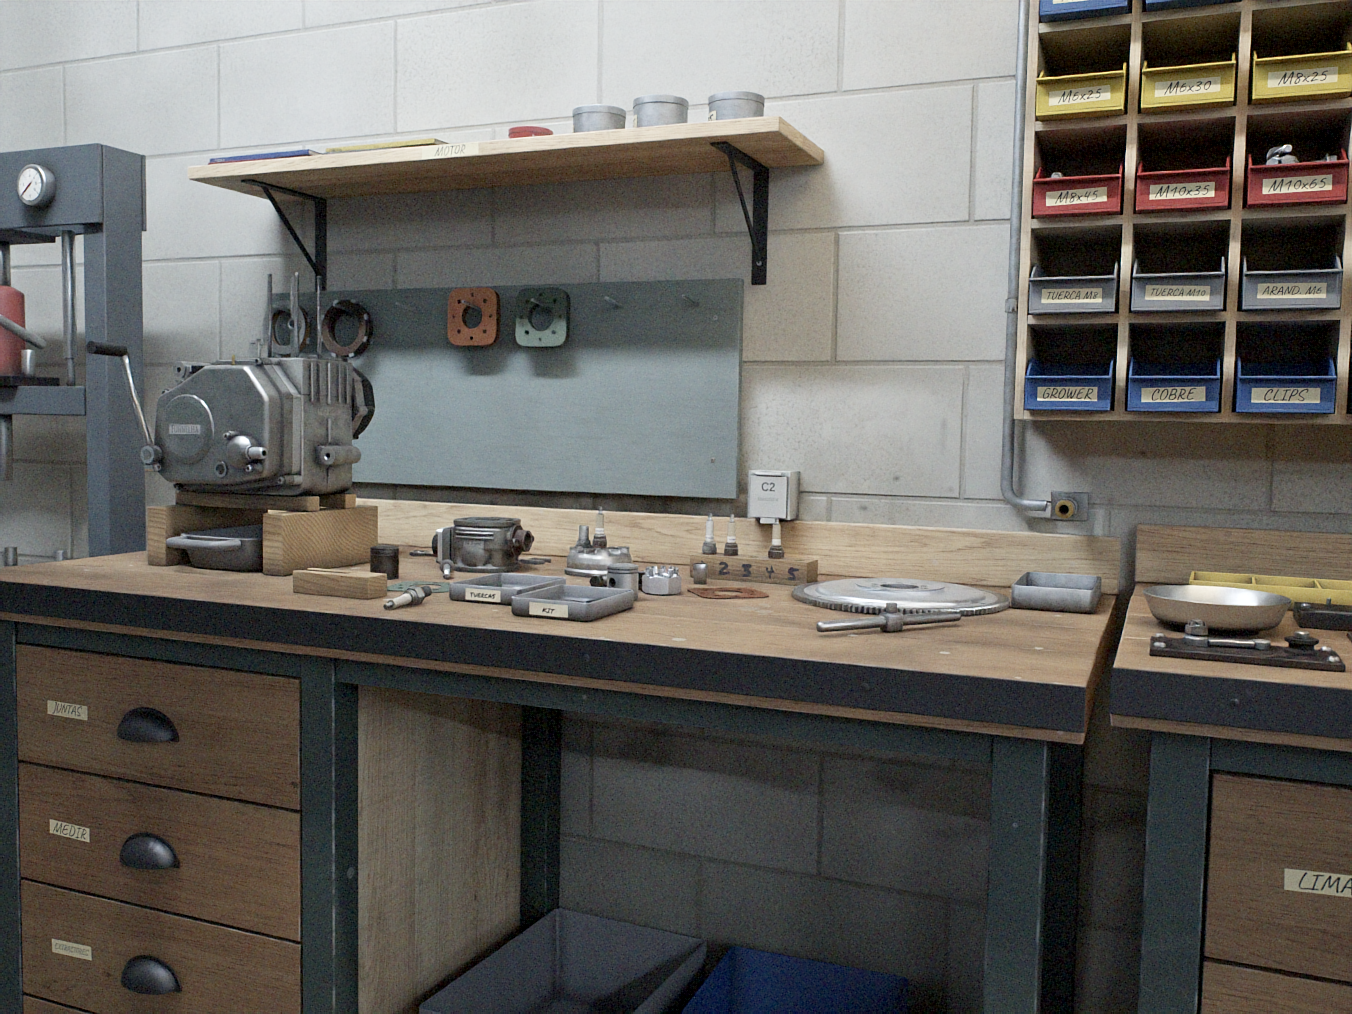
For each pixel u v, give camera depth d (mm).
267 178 1973
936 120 1725
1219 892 1071
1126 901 1684
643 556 1925
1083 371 1657
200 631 1469
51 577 1638
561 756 2029
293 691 1472
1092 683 1165
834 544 1800
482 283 2036
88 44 2356
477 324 2010
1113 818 1685
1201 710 1029
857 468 1800
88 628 1548
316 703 1459
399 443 2086
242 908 1525
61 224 2003
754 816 1897
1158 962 1095
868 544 1779
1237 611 1192
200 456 1715
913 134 1739
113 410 2012
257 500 1763
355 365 2113
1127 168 1472
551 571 1798
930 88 1725
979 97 1699
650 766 1964
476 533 1755
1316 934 1042
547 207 1979
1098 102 1454
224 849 1531
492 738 1893
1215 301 1415
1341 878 1032
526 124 1986
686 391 1869
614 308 1909
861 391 1791
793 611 1459
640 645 1235
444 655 1330
